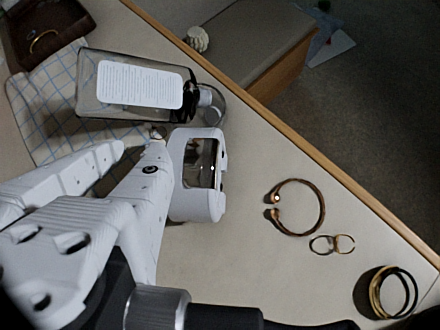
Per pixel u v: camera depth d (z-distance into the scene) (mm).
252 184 296
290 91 1382
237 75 898
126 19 437
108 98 237
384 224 264
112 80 238
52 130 353
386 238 258
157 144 105
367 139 1230
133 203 64
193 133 231
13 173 332
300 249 263
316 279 249
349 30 1529
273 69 962
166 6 936
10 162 340
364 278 244
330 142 1242
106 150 104
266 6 1032
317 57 1450
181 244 276
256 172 302
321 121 1292
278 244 267
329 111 1312
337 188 285
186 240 277
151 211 64
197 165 206
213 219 222
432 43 1443
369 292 229
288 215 279
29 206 66
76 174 86
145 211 62
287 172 299
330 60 1445
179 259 270
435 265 239
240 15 1022
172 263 269
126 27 428
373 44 1470
